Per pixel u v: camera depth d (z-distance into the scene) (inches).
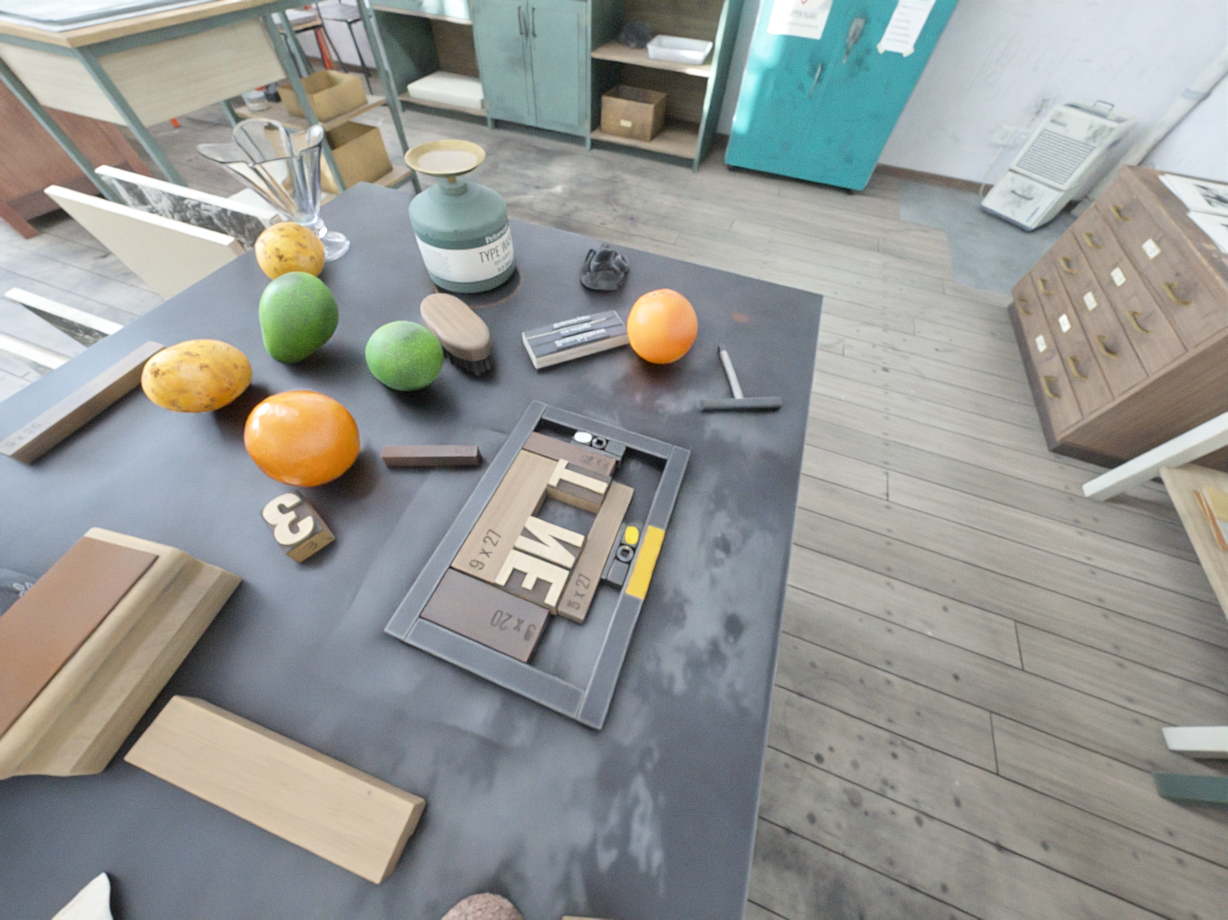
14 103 74.89
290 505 13.19
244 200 76.53
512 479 14.39
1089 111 86.38
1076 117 86.52
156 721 9.90
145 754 9.55
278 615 12.20
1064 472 60.31
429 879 9.26
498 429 16.36
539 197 100.19
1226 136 79.61
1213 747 38.56
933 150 108.63
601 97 112.18
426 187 100.63
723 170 112.94
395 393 17.19
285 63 64.04
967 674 44.62
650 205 100.20
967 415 65.84
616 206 99.25
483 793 10.13
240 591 12.54
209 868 9.21
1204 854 37.11
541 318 20.26
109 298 73.11
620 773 10.46
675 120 121.25
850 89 91.00
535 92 109.57
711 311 21.12
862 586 49.58
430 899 9.09
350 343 18.74
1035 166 94.21
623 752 10.70
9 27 45.65
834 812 37.69
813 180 105.87
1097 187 101.21
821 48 87.85
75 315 27.02
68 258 79.07
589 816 9.97
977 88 97.85
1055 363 64.36
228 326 19.03
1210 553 44.32
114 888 8.98
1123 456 57.95
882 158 113.43
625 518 14.43
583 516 14.40
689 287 22.21
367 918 8.89
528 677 11.01
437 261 19.82
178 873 9.15
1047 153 91.85
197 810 9.74
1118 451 57.66
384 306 20.28
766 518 14.65
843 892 34.79
